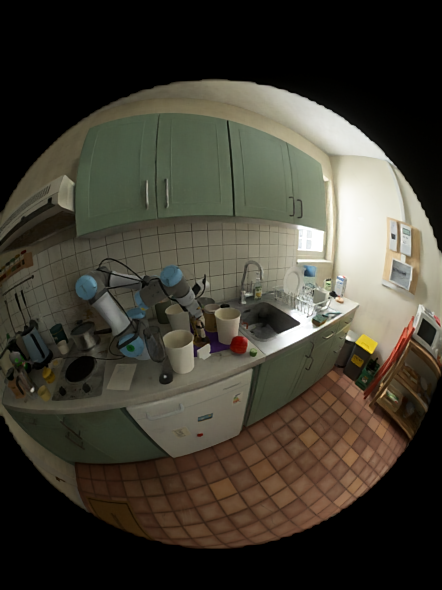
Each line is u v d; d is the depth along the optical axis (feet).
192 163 1.480
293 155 1.811
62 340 2.190
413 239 1.549
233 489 2.097
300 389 3.839
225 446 3.214
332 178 3.546
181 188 1.610
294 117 1.442
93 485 1.456
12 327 1.628
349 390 3.981
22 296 1.588
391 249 2.572
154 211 1.626
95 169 1.015
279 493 1.777
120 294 2.811
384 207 2.225
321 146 2.554
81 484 1.250
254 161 1.713
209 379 1.875
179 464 2.733
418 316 1.708
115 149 0.975
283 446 2.975
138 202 1.493
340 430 2.838
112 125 0.664
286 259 4.114
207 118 1.098
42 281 1.897
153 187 1.474
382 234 2.814
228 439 3.397
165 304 2.866
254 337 2.568
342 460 1.959
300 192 2.242
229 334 2.298
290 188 2.137
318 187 2.330
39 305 2.003
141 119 0.798
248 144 1.527
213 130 1.261
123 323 1.561
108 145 0.885
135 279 1.559
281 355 2.462
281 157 1.784
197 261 3.192
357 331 4.774
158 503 1.617
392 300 3.103
